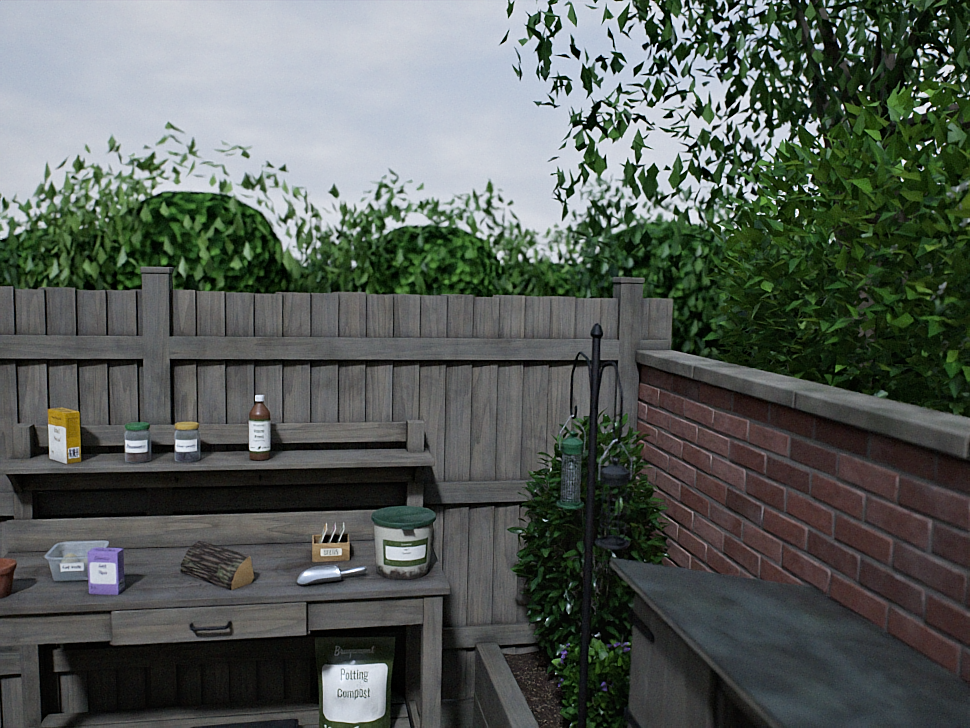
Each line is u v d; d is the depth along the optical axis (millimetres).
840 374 2759
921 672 1695
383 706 2897
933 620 1772
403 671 3284
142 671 3137
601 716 2651
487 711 3118
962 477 1695
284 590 2620
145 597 2532
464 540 3330
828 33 5712
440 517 3300
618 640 3080
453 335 3241
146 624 2513
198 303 3048
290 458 2990
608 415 3397
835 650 1723
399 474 3125
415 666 3235
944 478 1744
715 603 1878
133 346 2989
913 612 1835
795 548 2295
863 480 2006
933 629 1777
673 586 1943
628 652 2811
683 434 2988
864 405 2001
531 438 3345
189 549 2764
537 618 2995
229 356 3057
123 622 2499
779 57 7151
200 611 2540
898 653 1789
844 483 2084
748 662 1552
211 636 2554
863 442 2010
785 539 2339
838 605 2074
